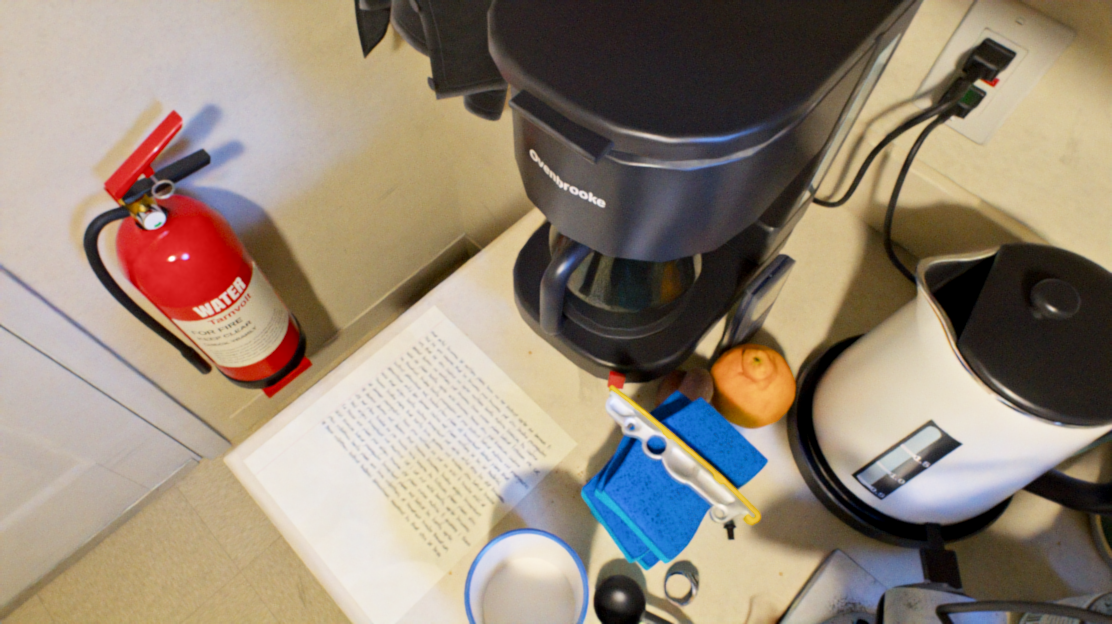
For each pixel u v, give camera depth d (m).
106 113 0.871
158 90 0.900
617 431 0.615
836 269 0.689
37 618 1.389
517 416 0.621
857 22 0.388
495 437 0.612
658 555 0.483
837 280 0.684
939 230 0.652
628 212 0.410
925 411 0.454
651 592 0.556
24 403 1.076
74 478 1.271
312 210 1.256
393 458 0.604
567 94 0.363
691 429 0.505
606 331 0.611
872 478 0.528
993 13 0.514
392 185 1.376
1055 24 0.491
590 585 0.558
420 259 1.634
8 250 0.896
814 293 0.677
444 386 0.633
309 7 0.980
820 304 0.672
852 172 0.683
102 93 0.851
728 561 0.566
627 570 0.563
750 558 0.567
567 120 0.367
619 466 0.520
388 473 0.598
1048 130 0.544
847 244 0.702
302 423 0.618
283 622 1.384
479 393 0.630
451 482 0.594
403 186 1.404
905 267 0.663
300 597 1.405
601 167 0.385
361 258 1.461
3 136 0.803
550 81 0.367
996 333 0.412
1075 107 0.520
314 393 0.631
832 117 0.452
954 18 0.542
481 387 0.633
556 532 0.577
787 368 0.579
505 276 0.686
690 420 0.508
